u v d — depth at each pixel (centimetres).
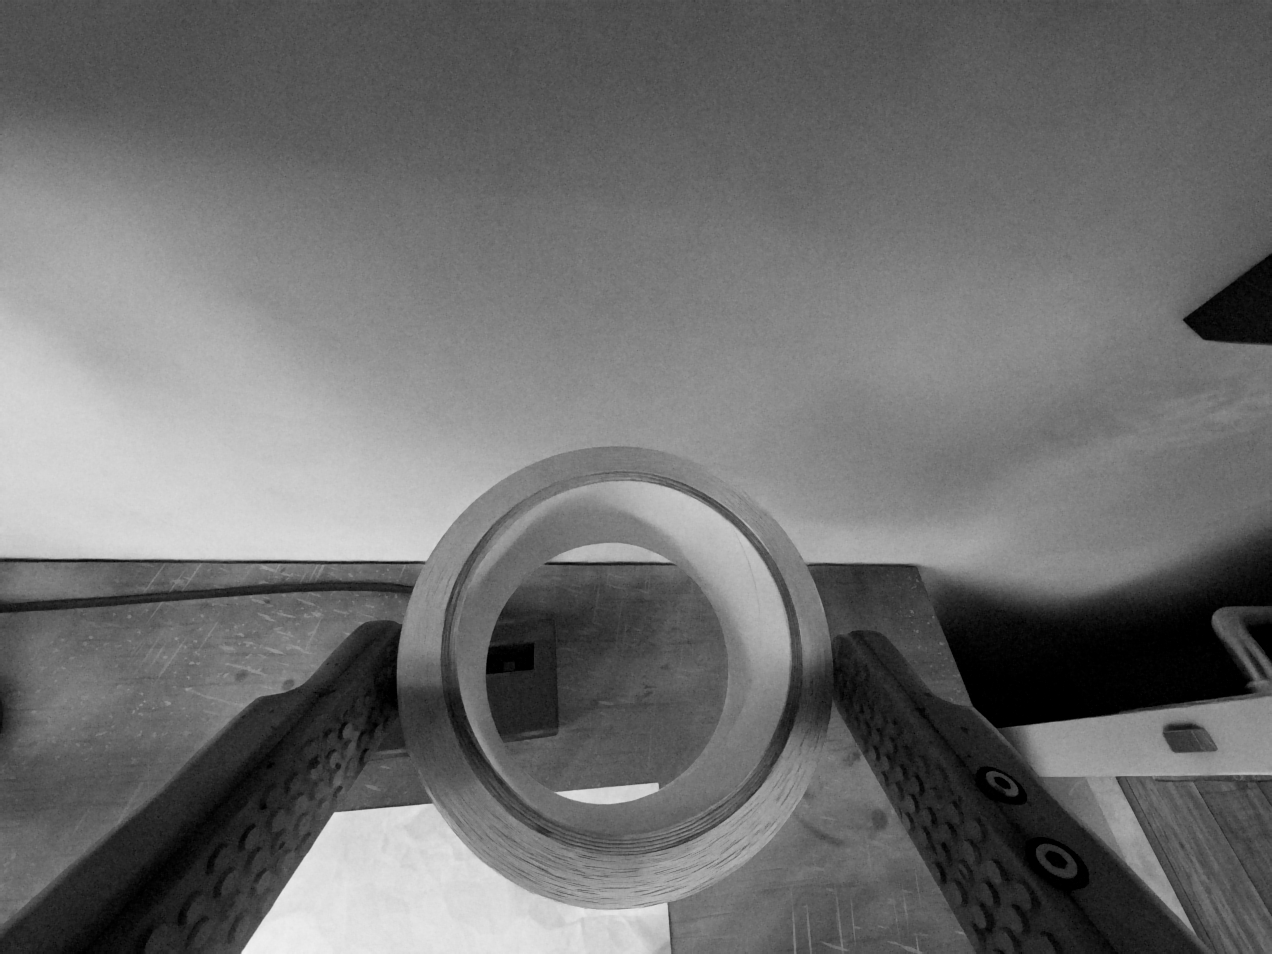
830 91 13.3
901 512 36.8
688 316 19.6
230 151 13.5
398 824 28.7
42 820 26.2
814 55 12.6
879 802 34.0
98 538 32.1
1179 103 14.0
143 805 6.1
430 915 26.8
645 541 16.0
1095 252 18.2
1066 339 22.1
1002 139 14.6
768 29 12.1
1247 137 15.0
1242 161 15.6
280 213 15.1
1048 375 24.2
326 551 36.0
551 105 13.1
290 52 11.8
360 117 13.1
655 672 36.4
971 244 17.6
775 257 17.5
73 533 31.3
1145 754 32.7
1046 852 5.8
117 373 20.1
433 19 11.5
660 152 14.3
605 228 16.2
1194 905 113.5
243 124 13.0
